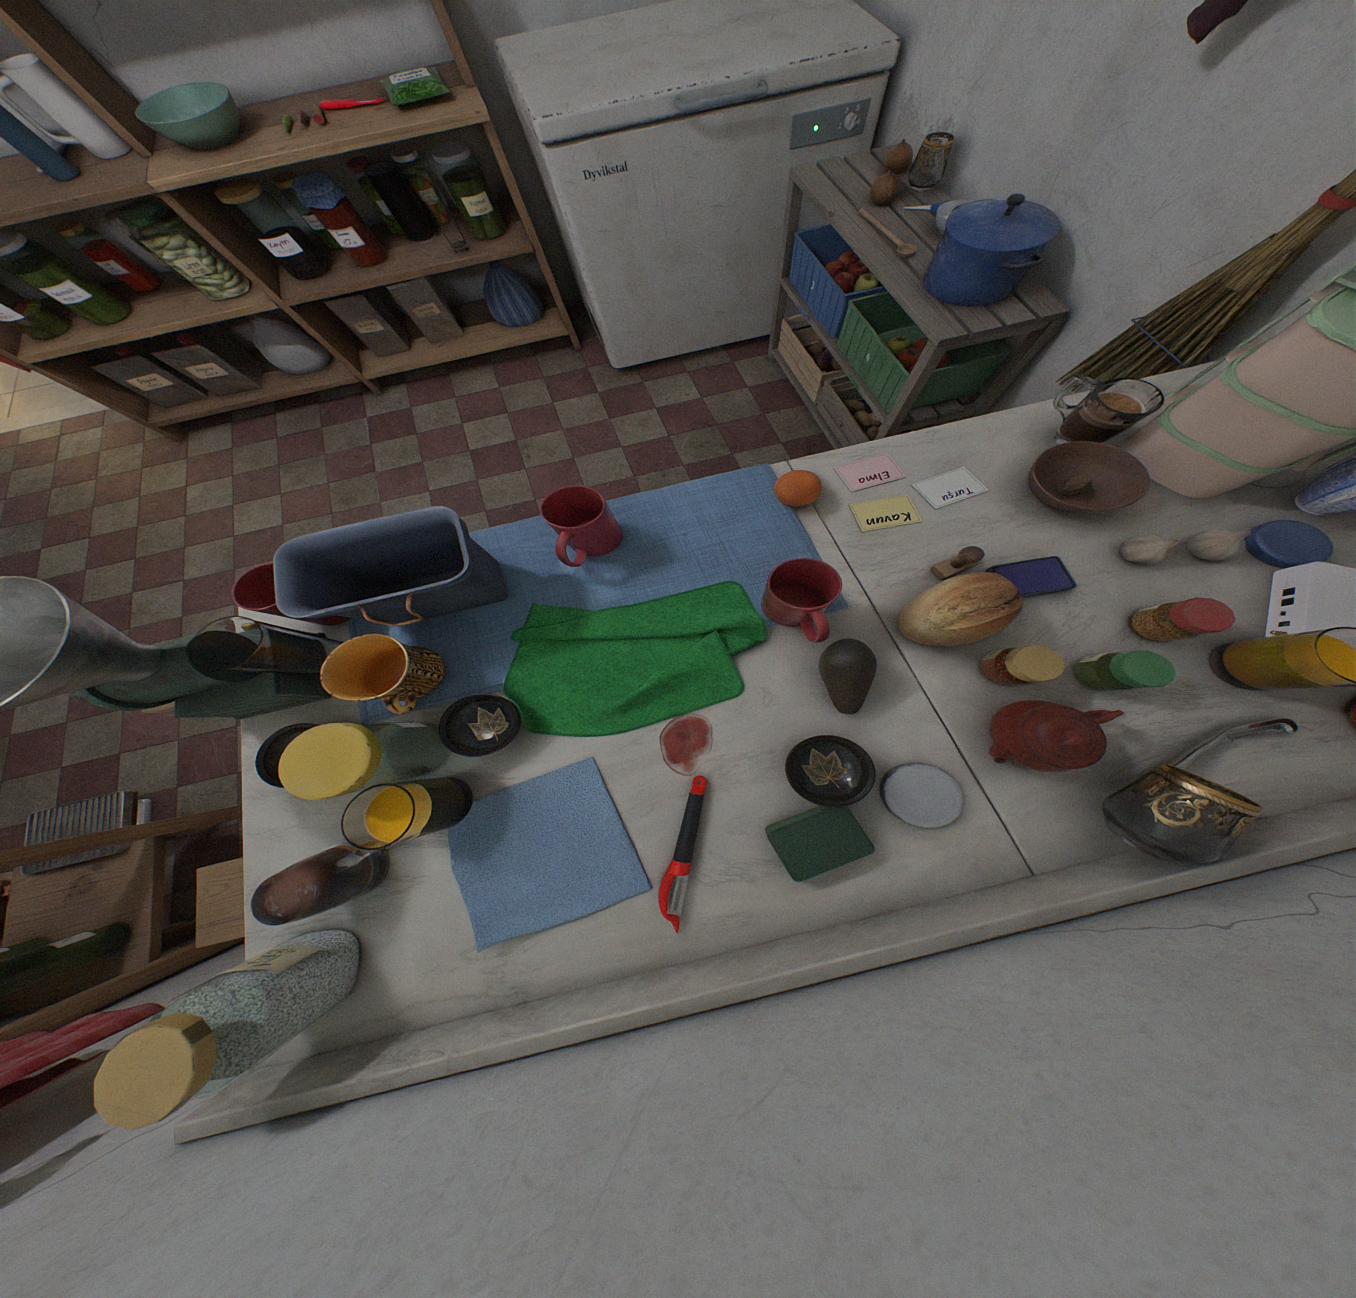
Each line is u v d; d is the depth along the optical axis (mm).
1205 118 687
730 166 1225
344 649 490
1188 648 516
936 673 525
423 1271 234
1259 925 334
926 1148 235
